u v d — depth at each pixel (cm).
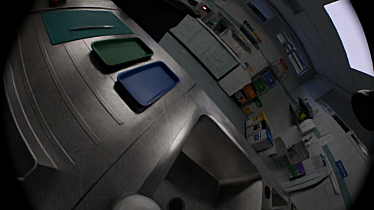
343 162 71.8
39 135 8.1
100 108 17.3
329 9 61.3
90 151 13.0
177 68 41.9
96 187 11.0
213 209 45.6
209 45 278.1
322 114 154.1
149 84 28.1
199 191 47.8
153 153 20.2
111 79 21.5
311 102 198.3
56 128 10.5
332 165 85.4
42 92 10.1
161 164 19.8
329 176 79.8
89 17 23.3
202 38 274.6
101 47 22.6
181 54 273.1
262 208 31.5
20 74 7.0
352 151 66.3
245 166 45.0
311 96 208.2
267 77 277.9
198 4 239.2
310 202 78.4
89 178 11.0
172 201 37.6
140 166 17.2
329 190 67.1
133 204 9.1
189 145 50.7
